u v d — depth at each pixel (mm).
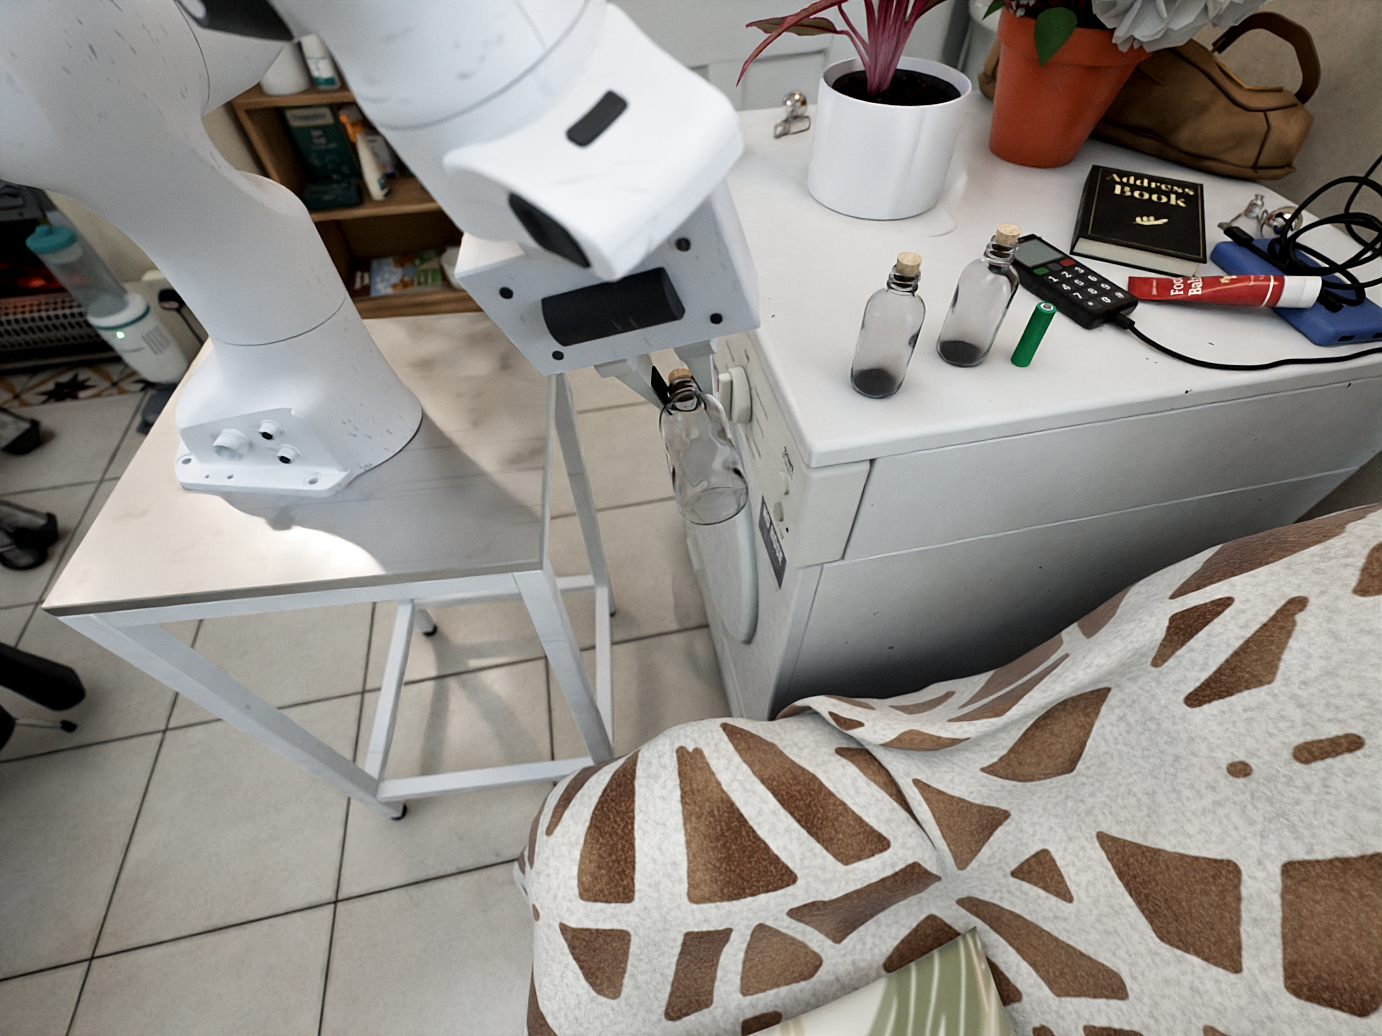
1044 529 591
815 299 539
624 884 527
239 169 1486
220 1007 919
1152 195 619
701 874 536
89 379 1803
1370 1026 361
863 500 493
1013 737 537
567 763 1007
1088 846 521
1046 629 799
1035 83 636
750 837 546
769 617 713
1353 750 375
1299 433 554
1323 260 545
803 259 580
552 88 190
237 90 430
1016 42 623
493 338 729
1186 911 450
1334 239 603
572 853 544
